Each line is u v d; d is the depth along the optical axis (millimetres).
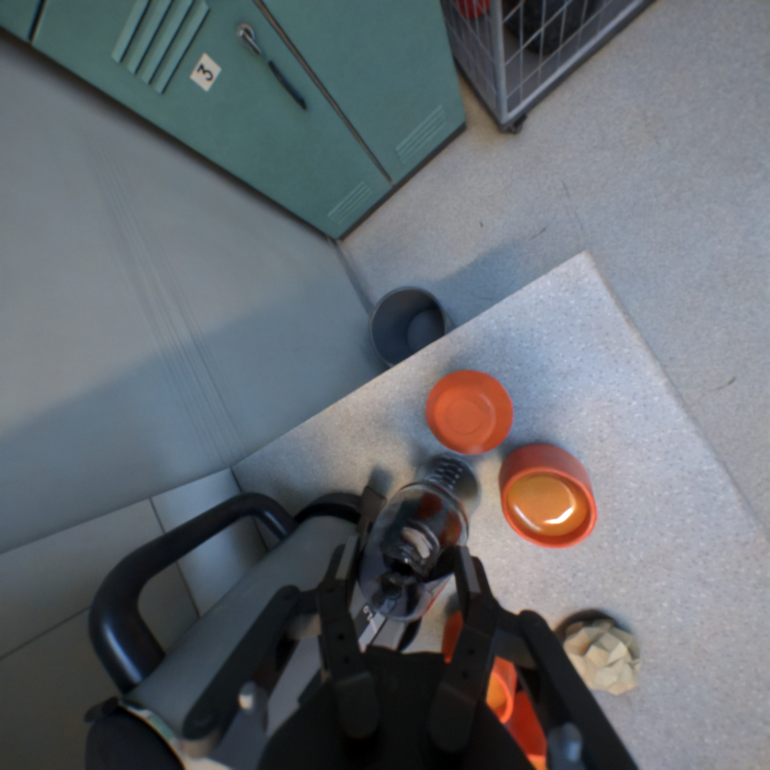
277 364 626
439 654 118
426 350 292
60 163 445
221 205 733
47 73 501
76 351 351
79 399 332
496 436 222
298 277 880
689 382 899
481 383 221
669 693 241
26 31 449
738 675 223
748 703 222
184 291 519
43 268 363
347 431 338
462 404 223
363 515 292
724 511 216
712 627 226
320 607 135
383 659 115
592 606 257
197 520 252
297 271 893
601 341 235
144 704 162
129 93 559
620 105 896
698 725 236
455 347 280
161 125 624
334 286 1068
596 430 242
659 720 246
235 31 551
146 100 579
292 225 1021
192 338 487
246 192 867
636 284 925
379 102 796
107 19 473
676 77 842
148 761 143
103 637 179
